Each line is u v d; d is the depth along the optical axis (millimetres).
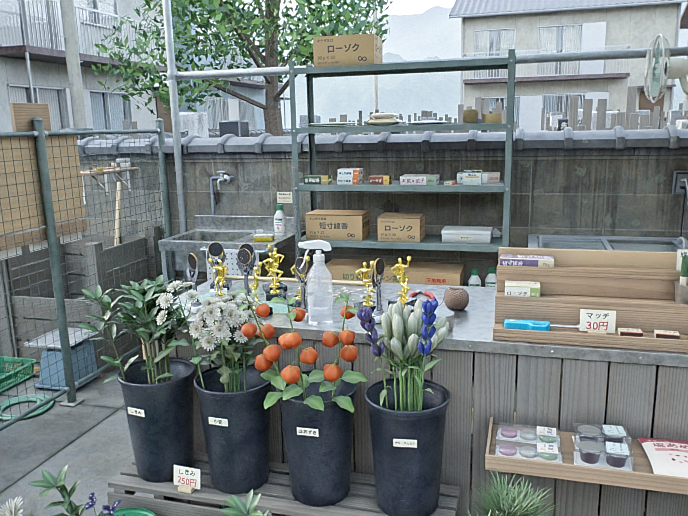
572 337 1705
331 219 3627
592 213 3587
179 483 1877
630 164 3479
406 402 1831
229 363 1884
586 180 3558
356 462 1961
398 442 1639
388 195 3888
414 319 1619
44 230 3228
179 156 4089
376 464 1720
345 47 3390
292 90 3484
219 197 4206
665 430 1683
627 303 1734
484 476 1853
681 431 1672
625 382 1685
